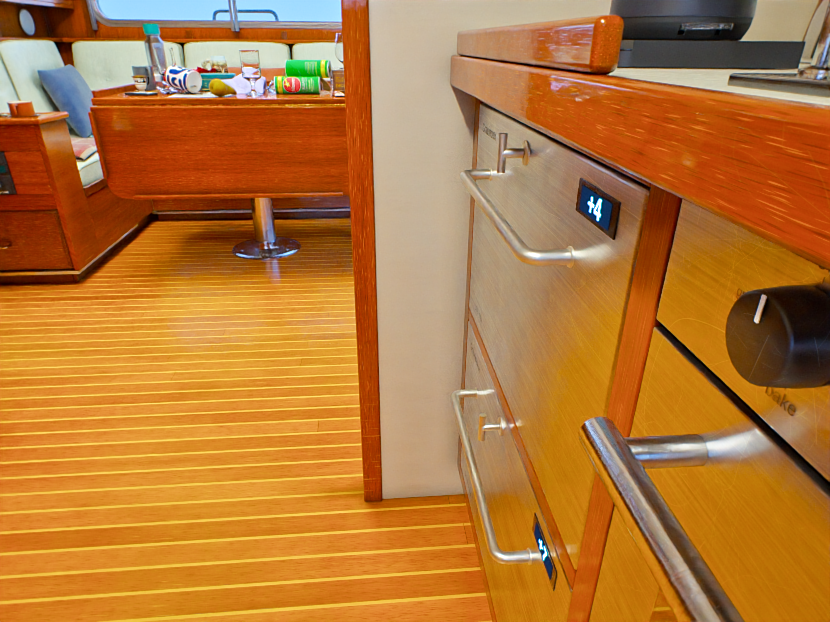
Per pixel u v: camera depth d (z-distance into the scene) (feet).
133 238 9.388
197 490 4.143
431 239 3.221
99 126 6.751
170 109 6.737
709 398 0.957
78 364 5.736
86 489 4.144
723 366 0.916
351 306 7.041
